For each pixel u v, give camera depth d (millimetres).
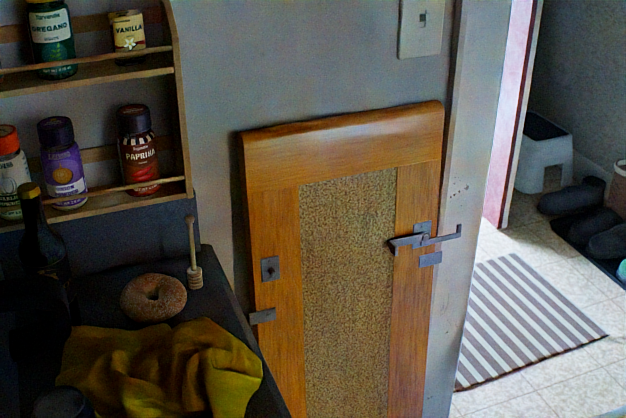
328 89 956
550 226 2690
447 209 1118
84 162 876
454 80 1003
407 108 989
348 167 985
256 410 735
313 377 1135
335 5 898
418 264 1110
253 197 952
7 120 819
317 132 945
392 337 1158
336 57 936
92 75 779
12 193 809
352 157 981
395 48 961
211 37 861
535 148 2838
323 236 1022
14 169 798
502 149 2523
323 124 948
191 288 913
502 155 2530
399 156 1008
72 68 770
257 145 921
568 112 3007
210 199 975
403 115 983
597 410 1881
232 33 868
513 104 2408
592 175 2915
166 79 866
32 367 788
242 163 939
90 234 911
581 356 2068
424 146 1016
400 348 1176
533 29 2255
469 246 1189
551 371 2018
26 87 751
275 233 989
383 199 1032
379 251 1071
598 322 2200
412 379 1221
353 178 998
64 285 803
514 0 2287
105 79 778
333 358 1133
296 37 901
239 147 939
